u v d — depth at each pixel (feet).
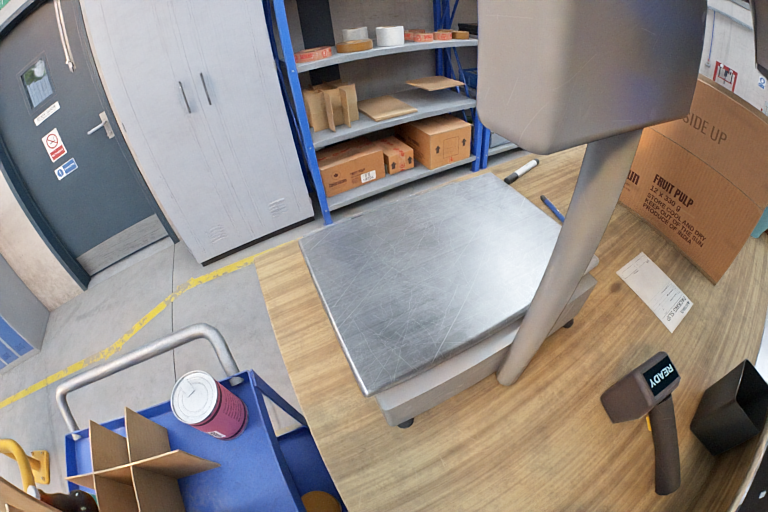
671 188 1.371
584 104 0.243
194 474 1.030
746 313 0.997
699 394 0.829
